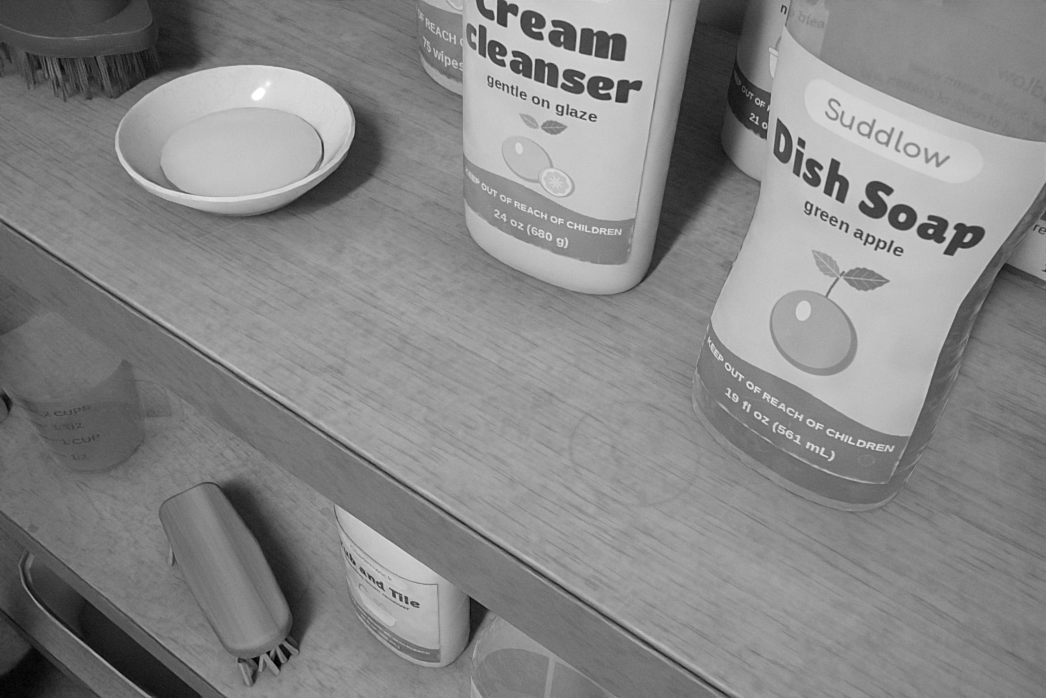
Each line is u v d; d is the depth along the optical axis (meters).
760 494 0.324
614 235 0.359
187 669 0.716
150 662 1.152
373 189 0.423
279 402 0.345
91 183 0.417
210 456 0.842
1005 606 0.300
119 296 0.376
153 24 0.442
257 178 0.401
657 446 0.335
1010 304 0.392
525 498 0.319
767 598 0.298
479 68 0.339
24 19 0.435
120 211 0.406
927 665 0.286
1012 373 0.366
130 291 0.375
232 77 0.439
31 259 0.402
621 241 0.361
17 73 0.470
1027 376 0.365
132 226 0.400
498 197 0.370
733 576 0.303
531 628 0.326
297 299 0.376
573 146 0.335
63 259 0.387
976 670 0.285
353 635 0.737
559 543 0.308
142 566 0.768
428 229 0.407
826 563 0.307
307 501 0.815
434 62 0.471
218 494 0.762
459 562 0.329
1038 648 0.291
